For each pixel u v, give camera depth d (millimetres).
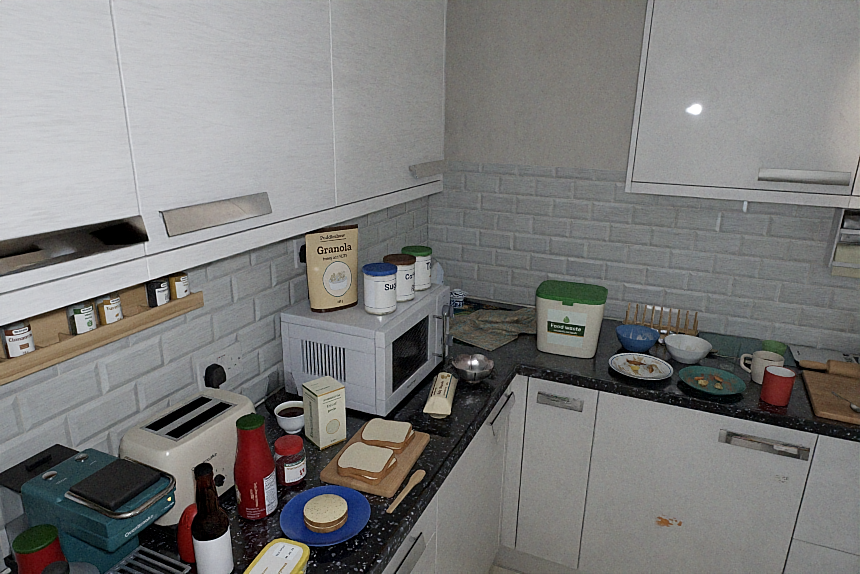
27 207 662
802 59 1582
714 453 1718
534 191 2298
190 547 1025
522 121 2246
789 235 1981
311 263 1527
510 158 2305
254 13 950
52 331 1019
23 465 962
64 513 853
